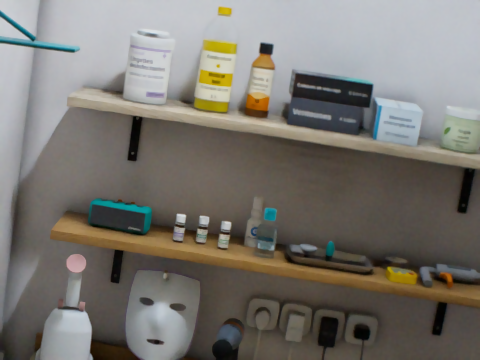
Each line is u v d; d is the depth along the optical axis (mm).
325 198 2997
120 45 2993
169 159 3042
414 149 2701
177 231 2919
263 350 3122
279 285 3073
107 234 2920
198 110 2849
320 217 3011
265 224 3040
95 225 2975
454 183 2931
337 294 3052
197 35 2954
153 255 2870
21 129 3027
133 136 3038
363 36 2883
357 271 2843
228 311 3113
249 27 2927
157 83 2837
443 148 2776
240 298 3099
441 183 2937
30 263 3174
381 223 2988
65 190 3109
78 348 2898
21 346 3236
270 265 2826
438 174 2933
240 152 3007
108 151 3065
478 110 2877
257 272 3075
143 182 3069
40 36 3022
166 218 3081
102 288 3157
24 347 3235
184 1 2938
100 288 3158
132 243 2871
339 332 3053
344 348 3083
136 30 2977
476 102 2873
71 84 3038
